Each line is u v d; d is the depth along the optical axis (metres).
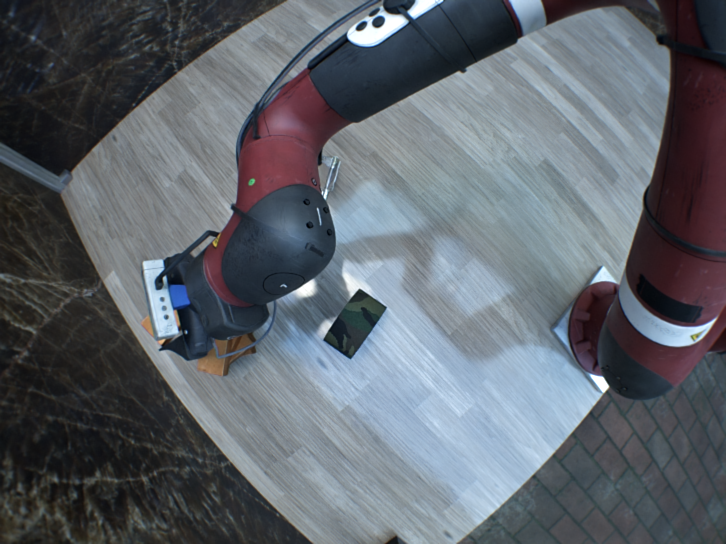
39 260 0.494
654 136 0.753
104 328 0.574
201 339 0.407
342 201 0.713
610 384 0.339
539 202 0.714
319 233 0.292
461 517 0.603
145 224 0.707
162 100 0.764
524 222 0.706
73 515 0.243
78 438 0.336
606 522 1.215
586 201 0.715
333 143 0.735
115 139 0.748
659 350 0.241
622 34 0.825
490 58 0.782
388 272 0.688
